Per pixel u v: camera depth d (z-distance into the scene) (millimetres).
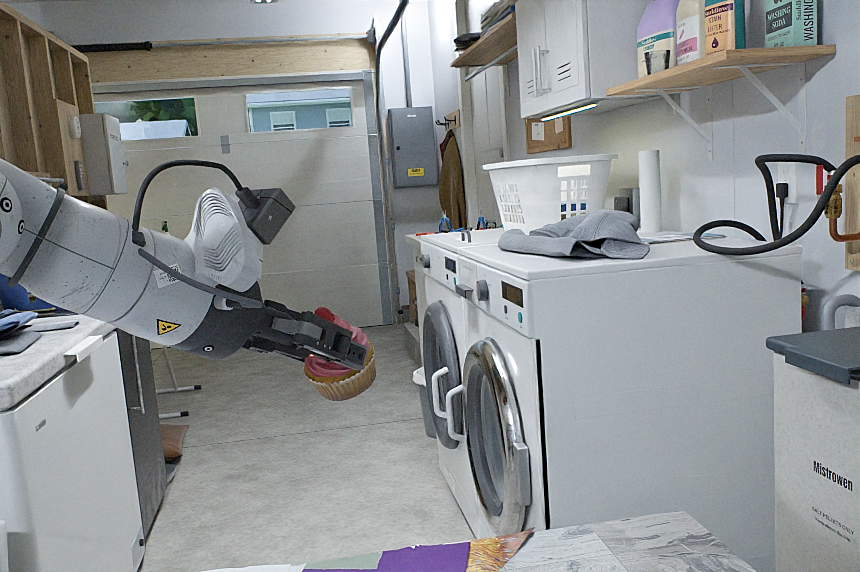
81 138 4364
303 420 4002
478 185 5379
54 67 4306
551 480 1702
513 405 1804
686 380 1728
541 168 2447
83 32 5901
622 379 1701
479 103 5109
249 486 3150
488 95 4882
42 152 3969
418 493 2952
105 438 2194
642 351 1700
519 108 4090
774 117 1954
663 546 977
